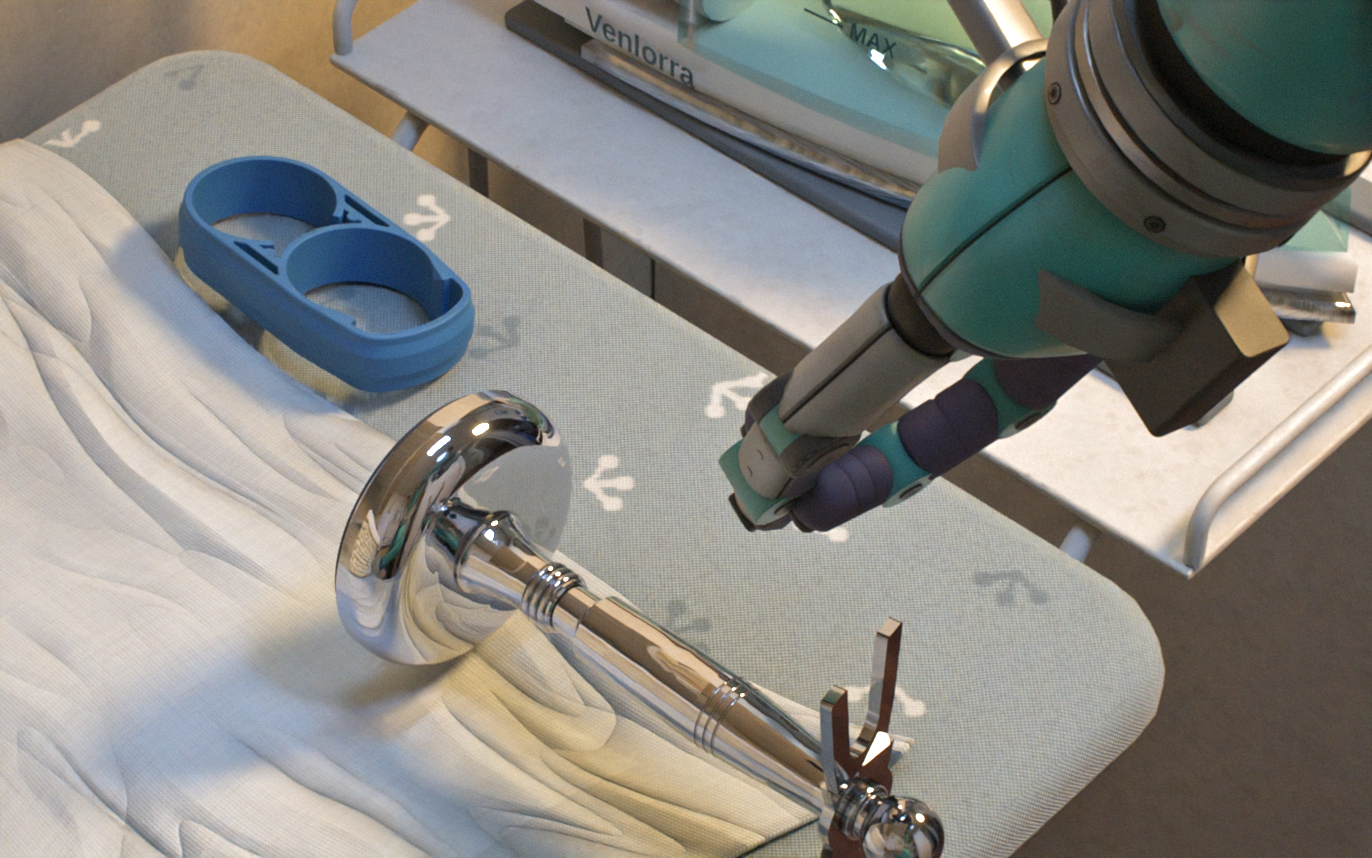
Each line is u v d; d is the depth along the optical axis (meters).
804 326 1.005
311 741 0.865
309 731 0.867
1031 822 0.864
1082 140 0.638
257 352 0.966
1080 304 0.654
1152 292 0.658
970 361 0.995
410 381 0.950
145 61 1.228
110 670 0.882
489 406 0.842
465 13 1.113
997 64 0.675
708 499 0.928
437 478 0.829
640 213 1.042
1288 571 1.348
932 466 0.738
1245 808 1.442
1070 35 0.644
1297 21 0.595
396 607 0.838
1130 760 1.480
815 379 0.696
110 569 0.908
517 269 0.996
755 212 1.042
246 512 0.923
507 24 1.105
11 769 0.858
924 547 0.916
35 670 0.882
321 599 0.900
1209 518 0.925
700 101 1.059
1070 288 0.654
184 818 0.847
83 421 0.945
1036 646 0.890
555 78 1.089
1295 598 1.354
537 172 1.056
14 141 1.033
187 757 0.861
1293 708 1.388
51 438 0.940
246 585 0.903
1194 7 0.610
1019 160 0.652
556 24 1.099
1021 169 0.651
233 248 0.965
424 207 1.015
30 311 0.979
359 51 1.099
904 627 0.895
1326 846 1.418
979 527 0.921
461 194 1.021
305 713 0.871
